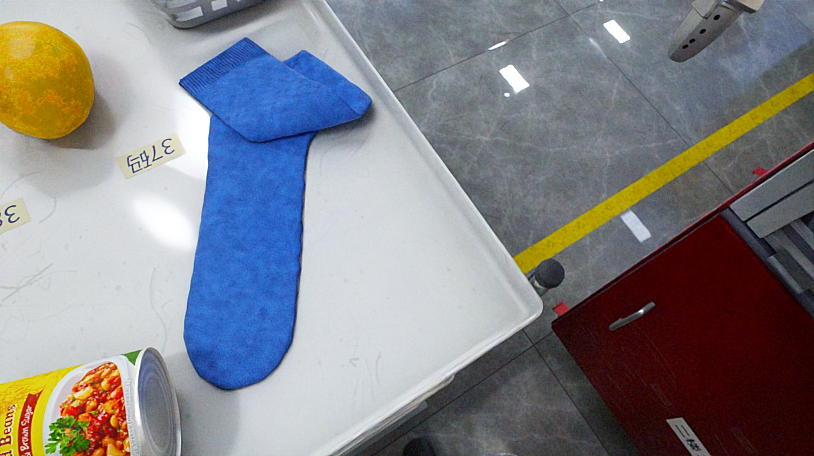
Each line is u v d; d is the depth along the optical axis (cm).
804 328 60.8
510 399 119.2
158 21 47.0
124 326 35.7
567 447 116.1
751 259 62.8
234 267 37.8
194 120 43.1
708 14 31.6
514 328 36.4
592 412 120.0
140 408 27.7
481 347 37.8
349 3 164.1
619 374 100.4
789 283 60.1
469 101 153.2
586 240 138.5
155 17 47.2
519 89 157.3
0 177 39.2
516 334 125.7
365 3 164.9
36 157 40.2
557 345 125.7
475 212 39.8
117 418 26.6
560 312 121.7
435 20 165.2
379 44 158.5
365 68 45.5
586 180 146.4
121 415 26.7
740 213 62.4
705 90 166.1
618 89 161.9
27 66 35.6
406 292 39.1
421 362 37.0
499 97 155.1
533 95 157.0
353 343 37.1
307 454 33.7
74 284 36.5
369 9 164.0
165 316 36.3
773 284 61.7
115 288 36.7
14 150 40.2
